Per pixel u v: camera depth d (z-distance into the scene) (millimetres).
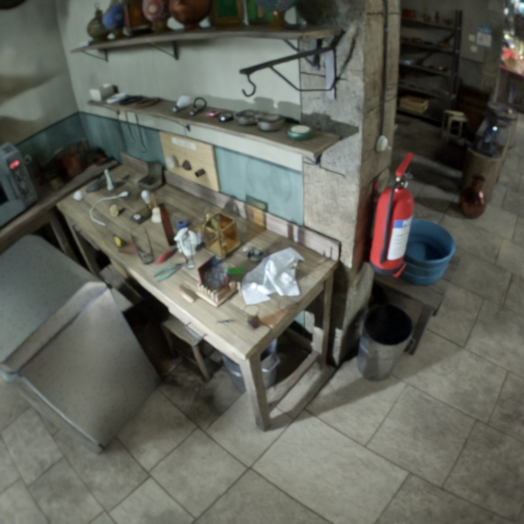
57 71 2232
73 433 1467
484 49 3772
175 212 1897
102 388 1587
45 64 2119
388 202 1288
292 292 1417
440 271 1795
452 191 3422
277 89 1238
